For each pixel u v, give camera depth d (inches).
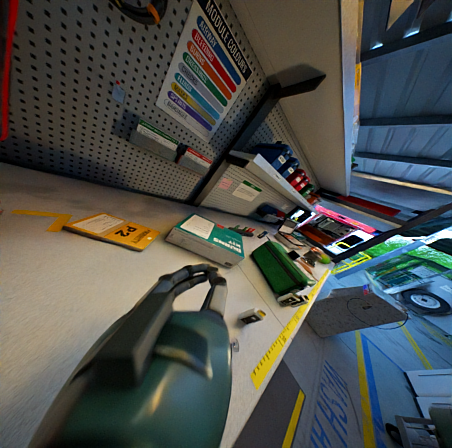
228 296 10.57
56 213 9.90
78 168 15.88
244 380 6.44
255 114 18.18
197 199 26.32
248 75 15.43
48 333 4.99
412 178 106.59
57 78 10.75
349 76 12.30
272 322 10.33
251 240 25.01
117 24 10.01
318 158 29.33
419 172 96.91
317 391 32.20
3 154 12.71
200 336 2.30
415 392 45.22
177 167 20.81
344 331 44.41
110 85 12.08
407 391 45.07
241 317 9.01
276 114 20.56
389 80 56.54
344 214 57.30
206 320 2.71
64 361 4.63
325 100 15.32
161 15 9.75
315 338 46.85
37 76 10.35
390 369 50.64
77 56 10.37
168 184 22.54
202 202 29.59
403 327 94.23
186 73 13.34
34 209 9.36
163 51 11.80
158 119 15.32
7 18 5.00
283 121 21.99
